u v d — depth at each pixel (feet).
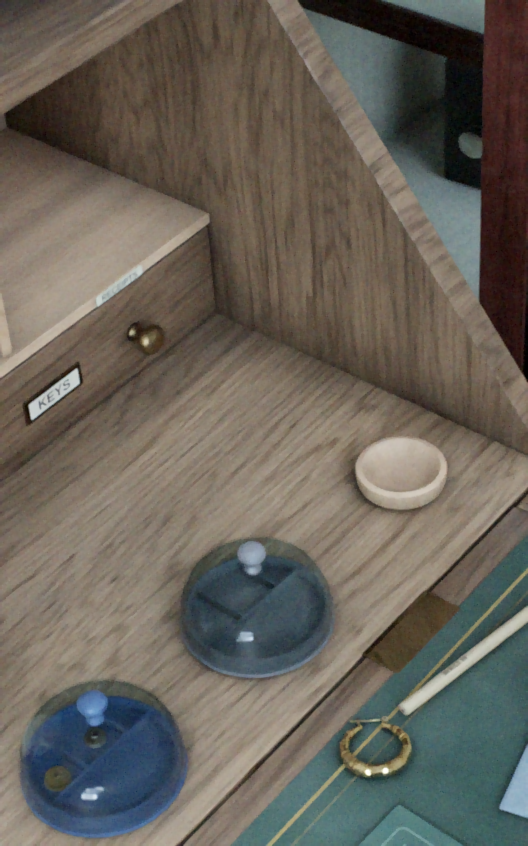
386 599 3.503
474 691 3.325
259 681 3.368
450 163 5.411
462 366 3.759
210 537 3.652
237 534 3.654
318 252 3.849
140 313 3.950
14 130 4.297
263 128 3.745
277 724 3.291
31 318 3.761
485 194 4.296
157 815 3.144
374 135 3.632
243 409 3.934
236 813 3.153
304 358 4.051
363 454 3.739
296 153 3.723
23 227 4.002
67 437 3.896
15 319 3.761
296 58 3.572
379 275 3.767
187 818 3.149
